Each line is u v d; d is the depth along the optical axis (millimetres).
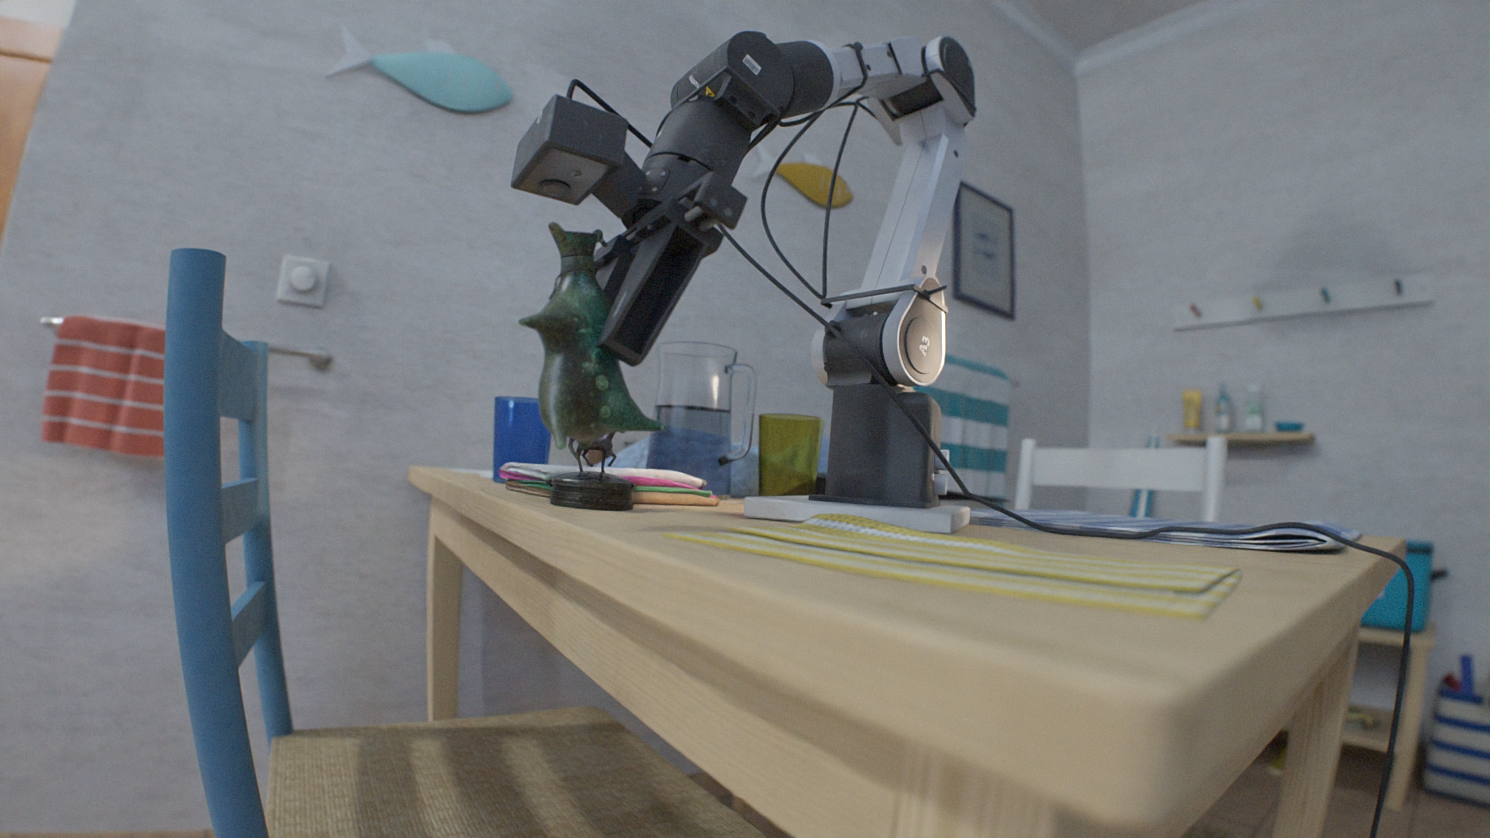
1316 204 1726
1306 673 169
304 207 984
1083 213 2468
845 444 500
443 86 1095
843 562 248
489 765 623
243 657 486
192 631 283
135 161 814
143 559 831
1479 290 1317
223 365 463
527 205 1219
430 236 1114
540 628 499
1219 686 108
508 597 587
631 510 474
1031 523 473
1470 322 1339
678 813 573
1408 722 1167
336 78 1001
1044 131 2323
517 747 678
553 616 473
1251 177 1912
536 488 550
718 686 281
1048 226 2293
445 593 1031
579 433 344
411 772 577
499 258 1190
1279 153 1824
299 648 971
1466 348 1348
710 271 1456
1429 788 1175
